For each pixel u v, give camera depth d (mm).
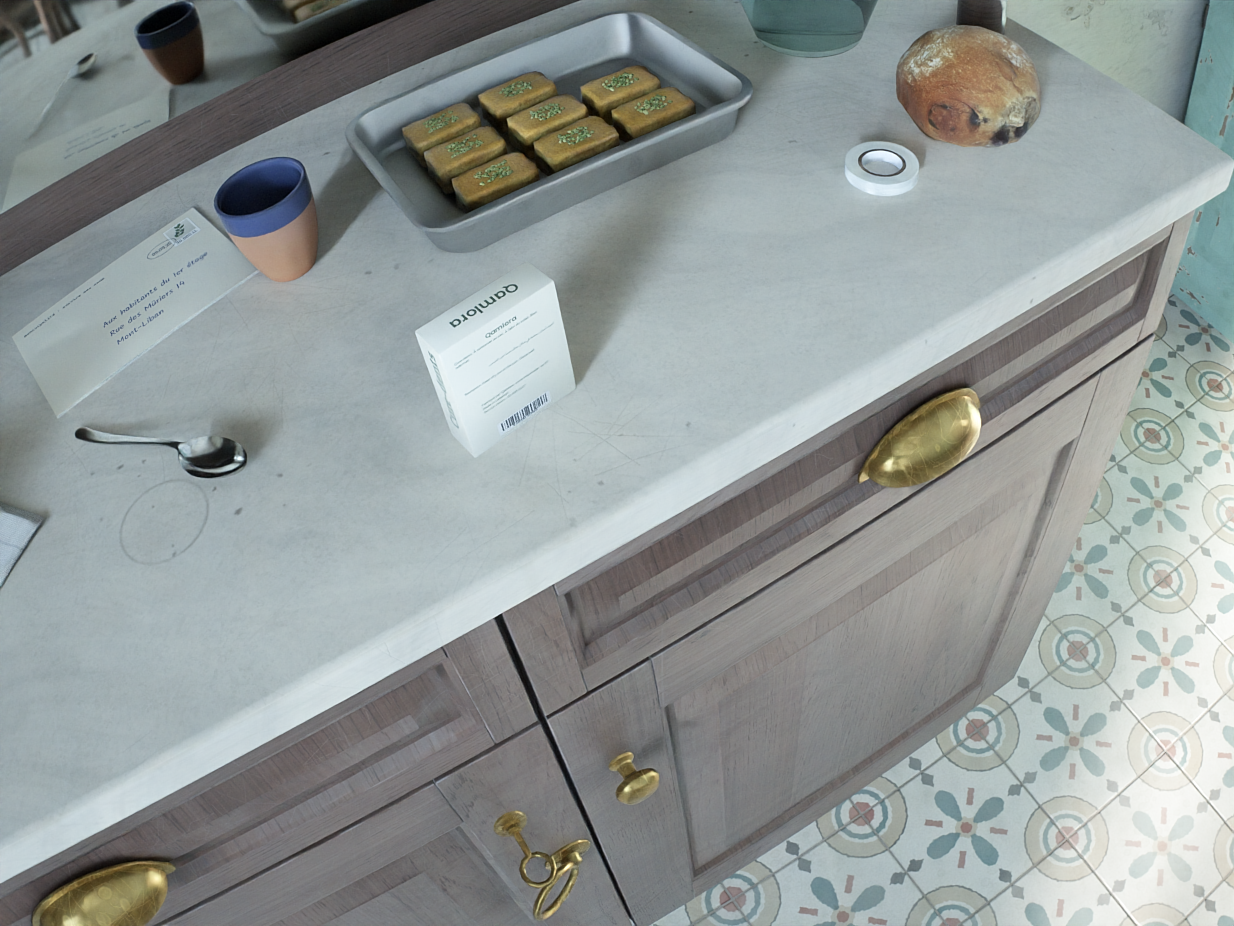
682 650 653
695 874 1065
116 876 492
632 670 637
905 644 890
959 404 613
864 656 851
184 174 726
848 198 602
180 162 719
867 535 685
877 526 684
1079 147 614
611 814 791
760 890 1236
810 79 689
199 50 663
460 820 660
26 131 626
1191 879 1133
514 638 540
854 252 572
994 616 1006
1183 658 1327
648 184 632
